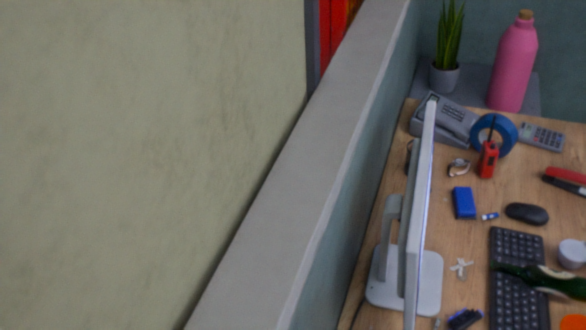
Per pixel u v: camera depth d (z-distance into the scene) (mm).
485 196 1460
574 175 1430
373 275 1251
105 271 506
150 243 581
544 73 2105
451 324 1131
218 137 710
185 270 681
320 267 858
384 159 1561
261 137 878
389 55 1253
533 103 1928
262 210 811
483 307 1180
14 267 389
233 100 737
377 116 1231
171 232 625
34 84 378
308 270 770
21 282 399
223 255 803
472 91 2009
